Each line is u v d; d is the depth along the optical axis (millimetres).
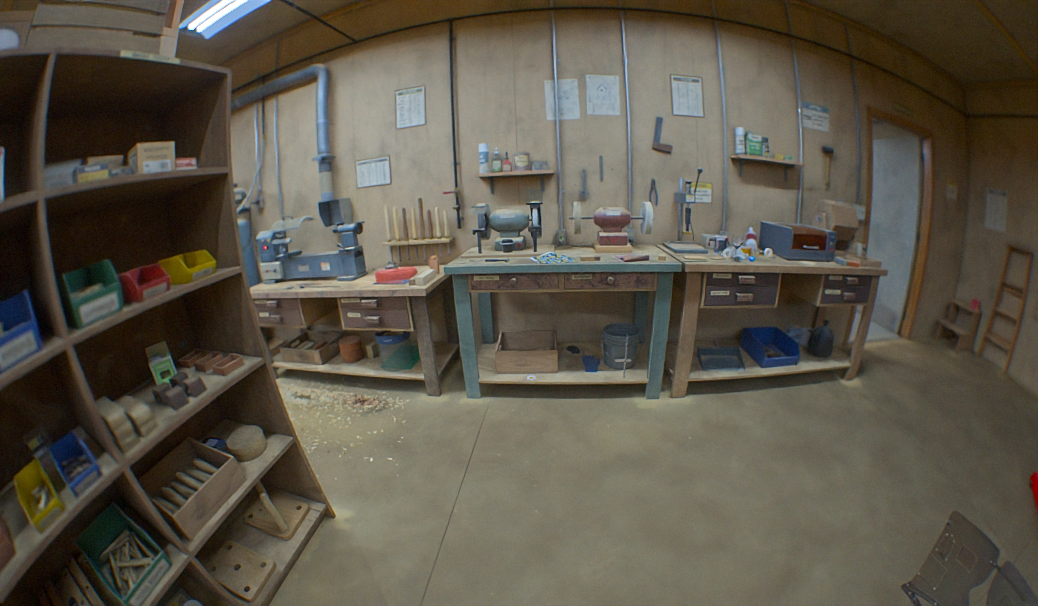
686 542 1063
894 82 1572
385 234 2461
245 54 2013
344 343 2294
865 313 1710
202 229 830
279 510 1055
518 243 2087
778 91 1846
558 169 2193
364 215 2429
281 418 1027
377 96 2141
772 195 2095
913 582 476
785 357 1925
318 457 1557
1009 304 1200
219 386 757
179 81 566
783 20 1641
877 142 2395
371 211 2415
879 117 1728
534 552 1102
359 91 2134
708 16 1715
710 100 1951
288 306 2060
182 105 700
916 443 1116
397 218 2348
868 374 1886
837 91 1745
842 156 1906
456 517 1268
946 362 1707
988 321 1444
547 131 2142
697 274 1772
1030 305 904
